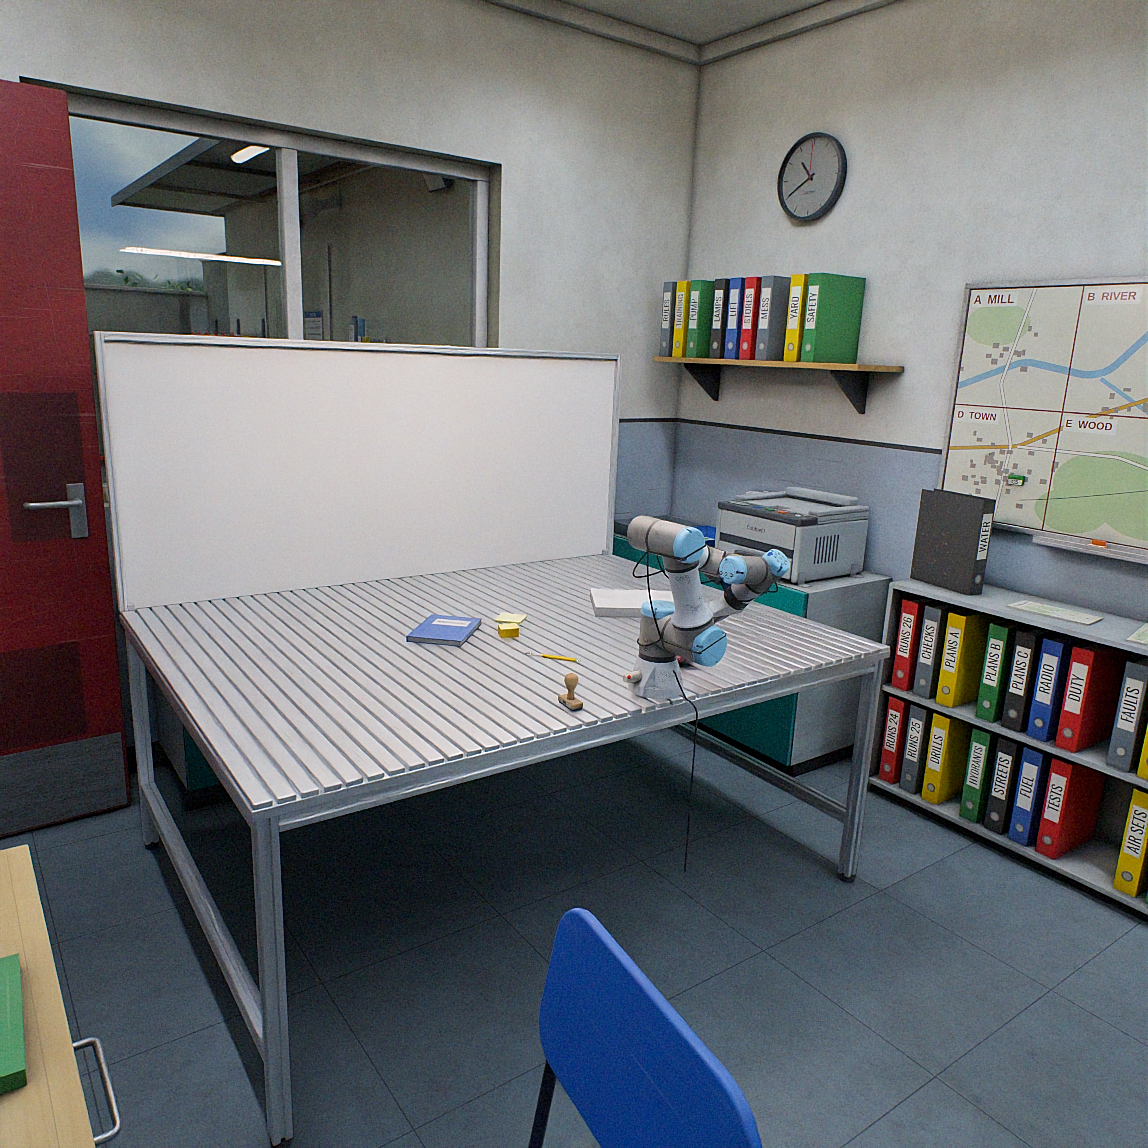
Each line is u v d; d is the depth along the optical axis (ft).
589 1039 3.301
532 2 10.907
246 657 7.161
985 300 9.697
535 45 11.214
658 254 13.061
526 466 10.463
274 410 8.649
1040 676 8.799
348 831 9.229
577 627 8.305
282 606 8.589
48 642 8.672
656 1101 2.922
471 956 7.403
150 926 7.614
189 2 8.944
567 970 3.475
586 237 12.275
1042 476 9.410
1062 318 9.069
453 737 5.842
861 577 10.996
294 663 7.117
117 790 9.376
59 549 8.556
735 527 11.130
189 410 8.207
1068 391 9.101
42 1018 3.303
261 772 5.260
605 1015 3.220
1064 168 8.951
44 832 8.979
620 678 7.036
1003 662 9.113
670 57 12.429
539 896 8.259
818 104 11.218
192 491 8.379
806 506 11.155
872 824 9.805
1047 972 7.499
